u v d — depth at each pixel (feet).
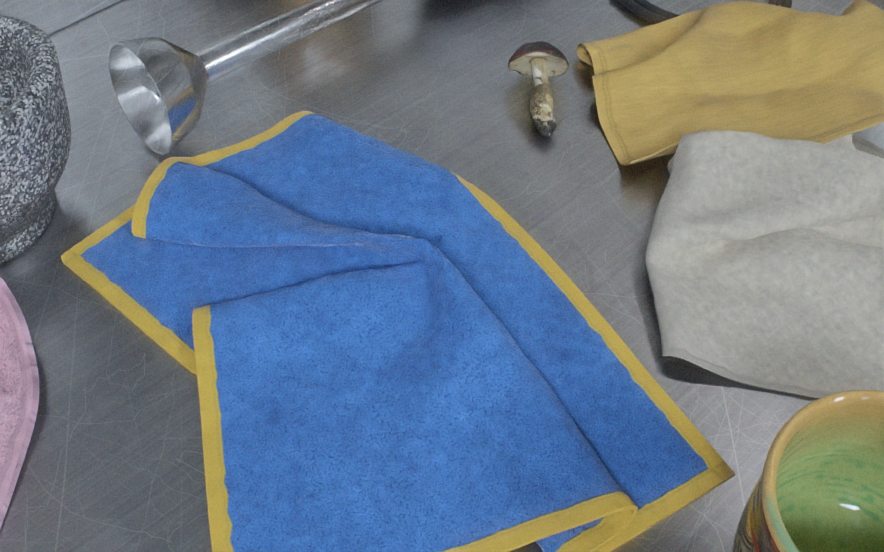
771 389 1.499
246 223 1.637
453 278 1.532
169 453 1.423
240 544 1.318
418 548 1.318
